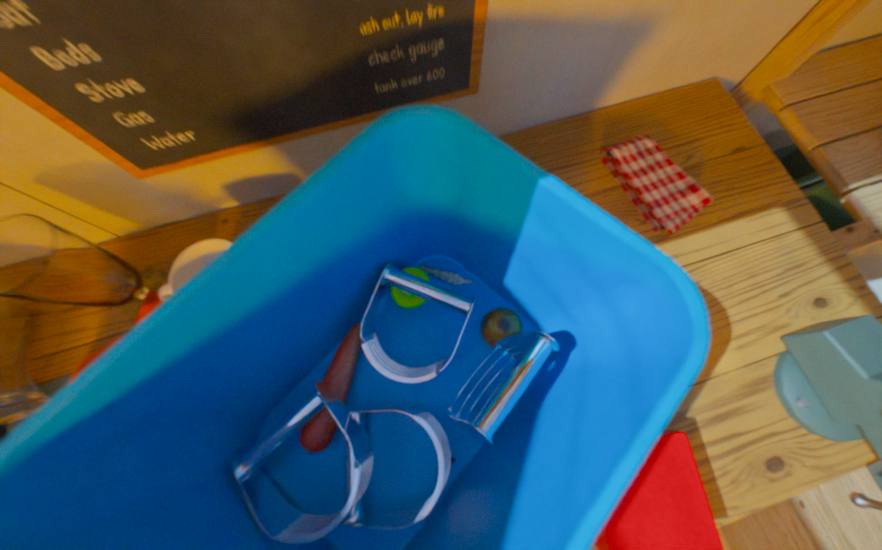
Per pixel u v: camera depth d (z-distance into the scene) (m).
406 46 0.354
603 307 0.308
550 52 0.430
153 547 0.243
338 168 0.258
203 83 0.325
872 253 1.240
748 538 1.136
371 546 0.371
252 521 0.321
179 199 0.464
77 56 0.275
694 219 0.500
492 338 0.416
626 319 0.284
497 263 0.395
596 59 0.465
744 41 0.526
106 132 0.339
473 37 0.368
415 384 0.423
